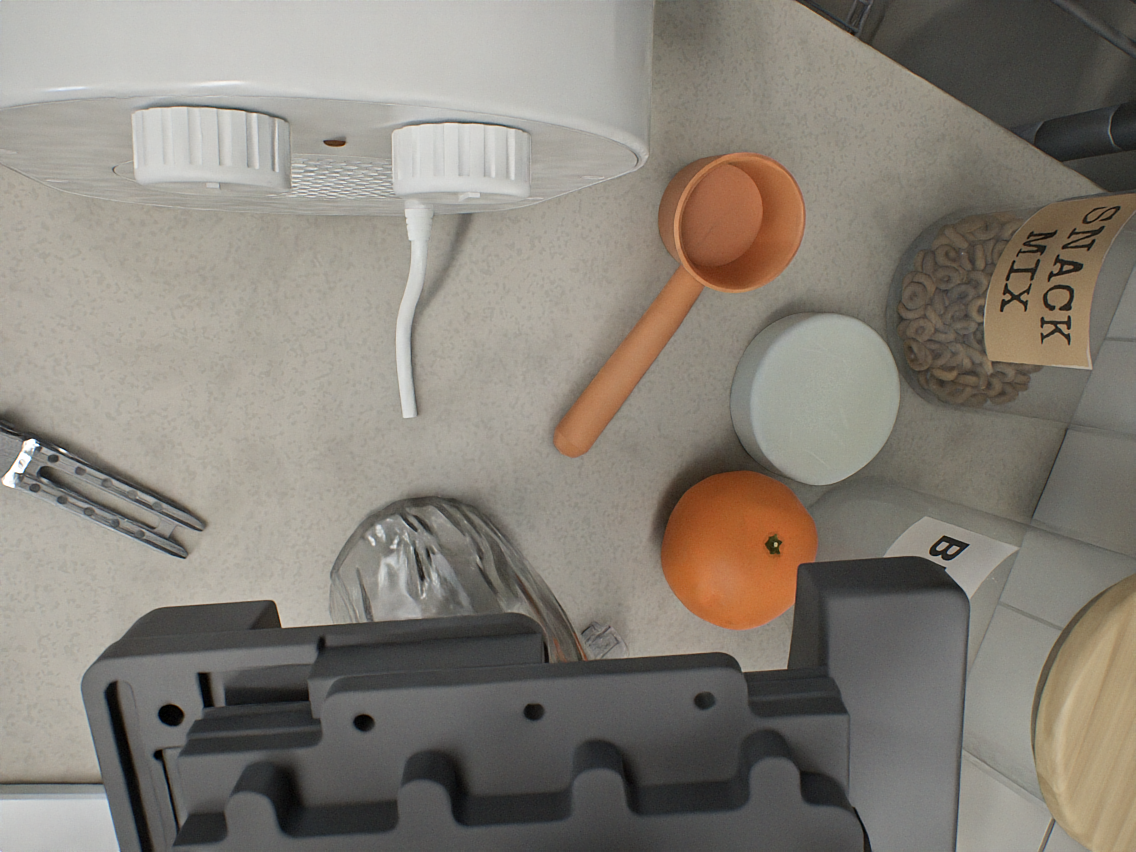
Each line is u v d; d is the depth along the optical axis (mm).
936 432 464
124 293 346
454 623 120
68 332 342
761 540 389
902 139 435
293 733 112
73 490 350
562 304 397
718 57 402
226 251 354
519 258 388
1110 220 339
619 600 424
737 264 406
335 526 381
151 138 149
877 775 131
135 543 359
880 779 132
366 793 111
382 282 373
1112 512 448
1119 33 412
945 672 127
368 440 380
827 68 418
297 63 140
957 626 125
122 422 352
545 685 107
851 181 430
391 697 107
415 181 164
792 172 420
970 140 446
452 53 148
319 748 109
